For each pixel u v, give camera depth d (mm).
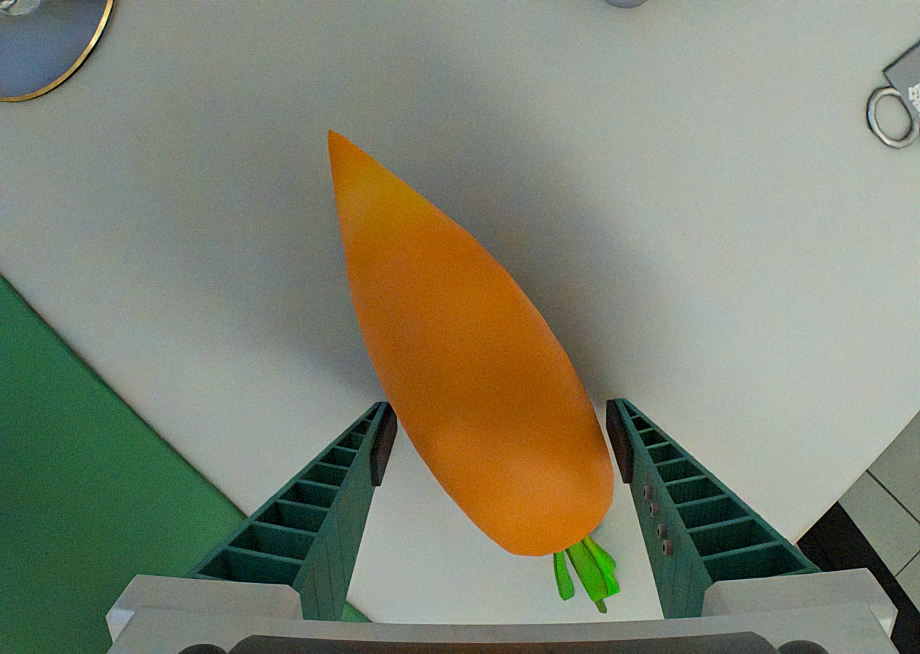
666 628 79
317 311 211
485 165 196
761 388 198
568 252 198
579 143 192
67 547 238
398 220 166
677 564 120
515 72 190
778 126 183
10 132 213
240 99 202
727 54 182
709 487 141
